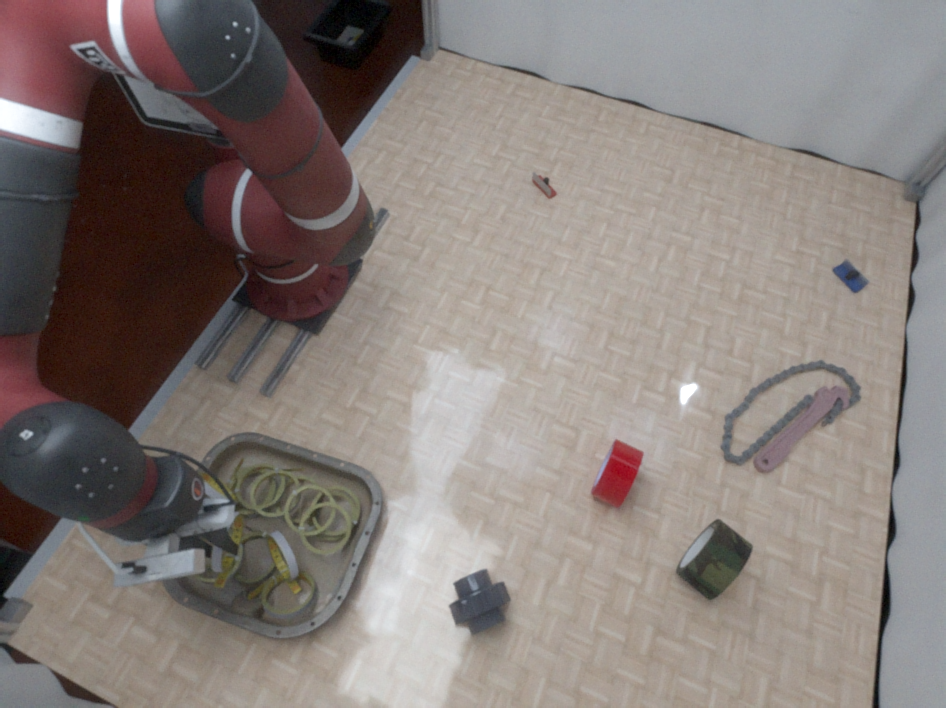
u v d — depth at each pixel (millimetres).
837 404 1111
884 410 1121
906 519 995
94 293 2293
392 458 1066
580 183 1393
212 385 1133
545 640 927
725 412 1116
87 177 2584
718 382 1146
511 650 920
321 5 3203
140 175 2592
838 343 1190
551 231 1323
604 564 982
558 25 1437
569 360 1166
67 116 528
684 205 1363
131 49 468
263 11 3173
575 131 1478
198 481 636
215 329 1196
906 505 1000
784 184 1398
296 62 2971
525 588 963
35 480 493
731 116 1456
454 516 1018
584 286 1252
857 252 1302
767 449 1063
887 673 893
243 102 519
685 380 1147
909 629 885
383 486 1042
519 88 1554
